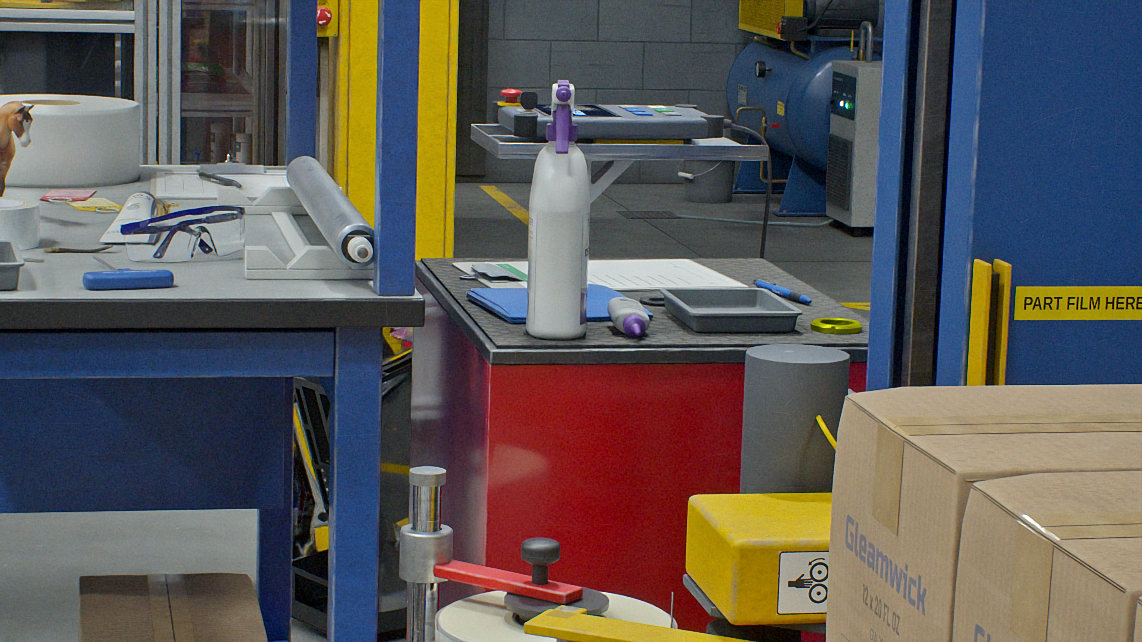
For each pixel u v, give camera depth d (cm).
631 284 318.3
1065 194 231.5
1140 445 148.2
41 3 580.5
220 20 1083.8
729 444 284.0
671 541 284.7
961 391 162.2
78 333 272.3
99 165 356.5
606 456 281.7
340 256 277.9
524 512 281.0
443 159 555.6
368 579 282.2
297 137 382.2
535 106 355.1
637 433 281.9
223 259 296.4
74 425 337.2
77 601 478.8
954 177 234.5
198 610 333.2
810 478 238.3
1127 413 157.2
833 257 934.4
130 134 361.2
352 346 277.5
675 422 282.5
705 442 283.5
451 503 305.1
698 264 336.2
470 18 1105.1
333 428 279.7
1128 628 118.7
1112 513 132.2
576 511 282.1
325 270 283.9
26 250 298.6
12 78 594.8
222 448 341.3
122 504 340.1
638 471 282.6
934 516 144.3
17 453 336.4
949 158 235.8
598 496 282.3
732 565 219.3
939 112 247.2
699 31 1126.9
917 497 147.1
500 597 255.5
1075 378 234.7
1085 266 233.0
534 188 280.6
